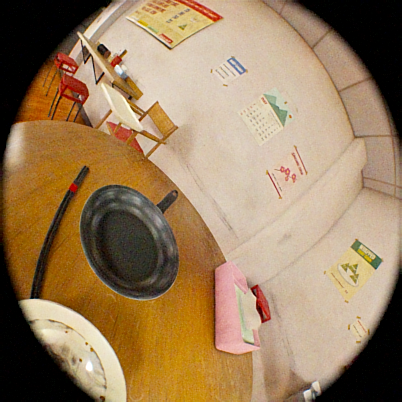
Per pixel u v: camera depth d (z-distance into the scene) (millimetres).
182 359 129
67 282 78
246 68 773
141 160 416
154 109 852
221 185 1123
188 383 97
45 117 430
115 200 208
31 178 66
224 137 1000
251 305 272
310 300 796
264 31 568
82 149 184
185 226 443
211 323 244
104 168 231
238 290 339
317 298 749
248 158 1032
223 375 144
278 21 459
